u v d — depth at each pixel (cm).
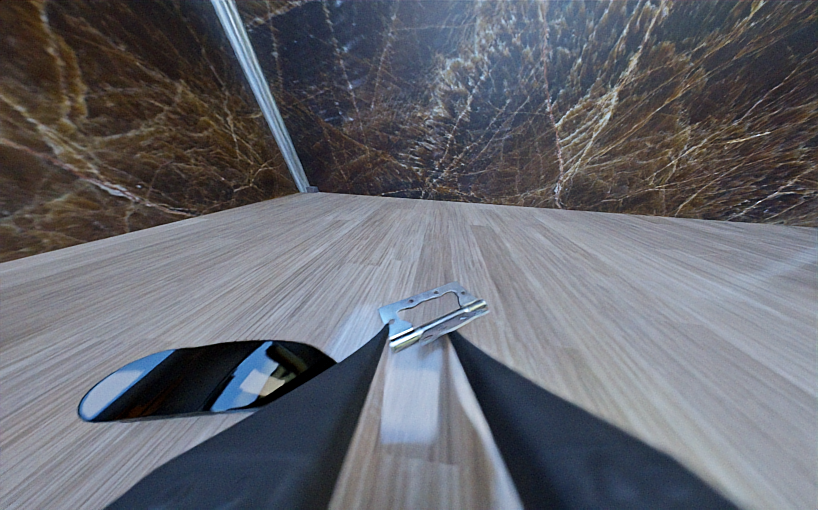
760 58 32.1
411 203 54.6
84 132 23.1
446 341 13.9
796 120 37.2
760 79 33.8
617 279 22.9
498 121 42.8
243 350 9.6
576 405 5.3
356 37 35.6
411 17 33.0
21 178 20.0
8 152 19.3
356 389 6.2
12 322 13.6
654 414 10.4
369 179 57.3
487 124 43.5
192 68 31.7
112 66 24.3
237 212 39.0
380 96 41.8
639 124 40.4
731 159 43.2
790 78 33.3
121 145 25.9
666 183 48.6
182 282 18.4
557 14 31.1
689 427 10.0
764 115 37.2
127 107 25.9
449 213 46.7
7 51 18.5
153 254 22.7
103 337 12.9
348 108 44.2
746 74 33.6
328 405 5.1
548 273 23.4
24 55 19.3
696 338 15.4
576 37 32.6
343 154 52.5
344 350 12.9
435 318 15.9
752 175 45.1
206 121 34.6
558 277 22.7
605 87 36.8
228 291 17.6
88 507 6.9
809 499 8.0
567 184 51.7
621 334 15.4
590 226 42.7
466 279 21.3
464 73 37.6
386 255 25.5
